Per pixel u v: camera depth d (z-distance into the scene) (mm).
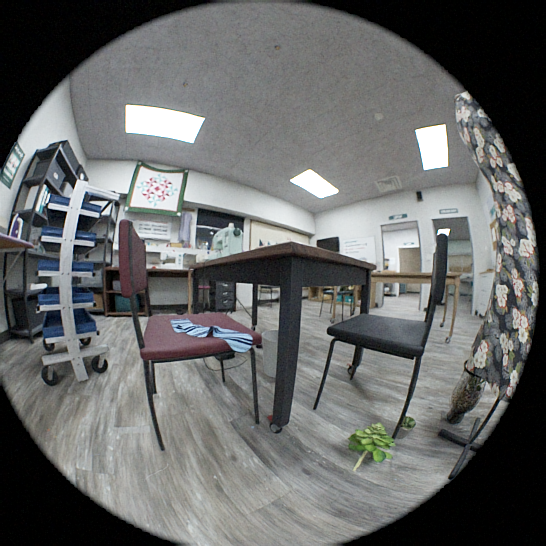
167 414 518
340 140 1775
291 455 363
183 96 1021
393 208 2909
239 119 1563
